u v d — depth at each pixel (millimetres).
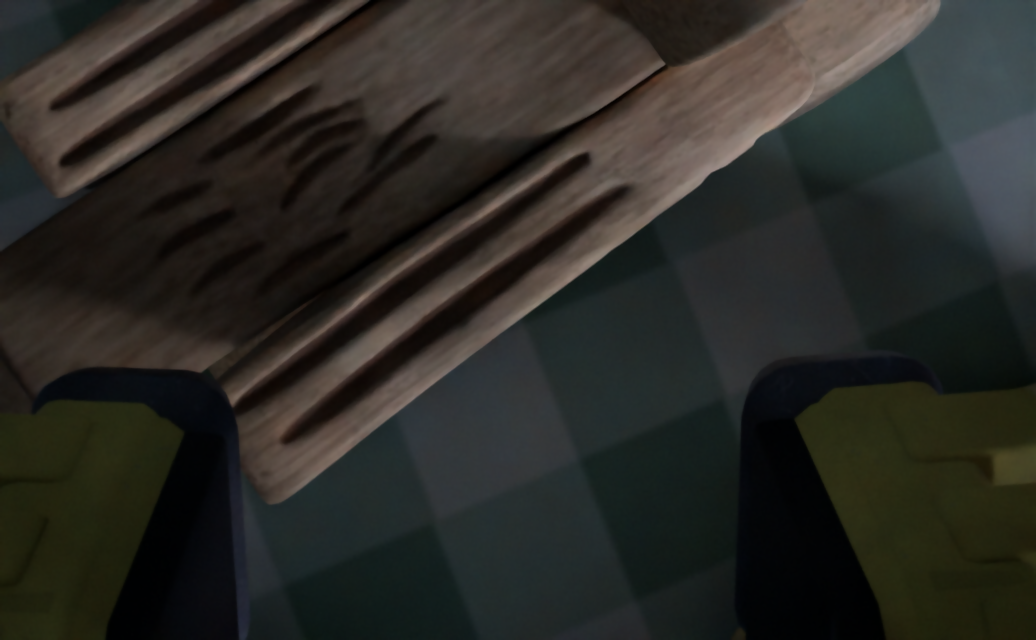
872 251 280
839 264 280
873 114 281
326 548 269
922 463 141
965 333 281
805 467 143
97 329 220
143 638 127
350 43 216
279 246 219
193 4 207
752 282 278
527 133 216
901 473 140
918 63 283
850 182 280
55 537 133
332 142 217
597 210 216
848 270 280
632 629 273
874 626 128
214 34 207
